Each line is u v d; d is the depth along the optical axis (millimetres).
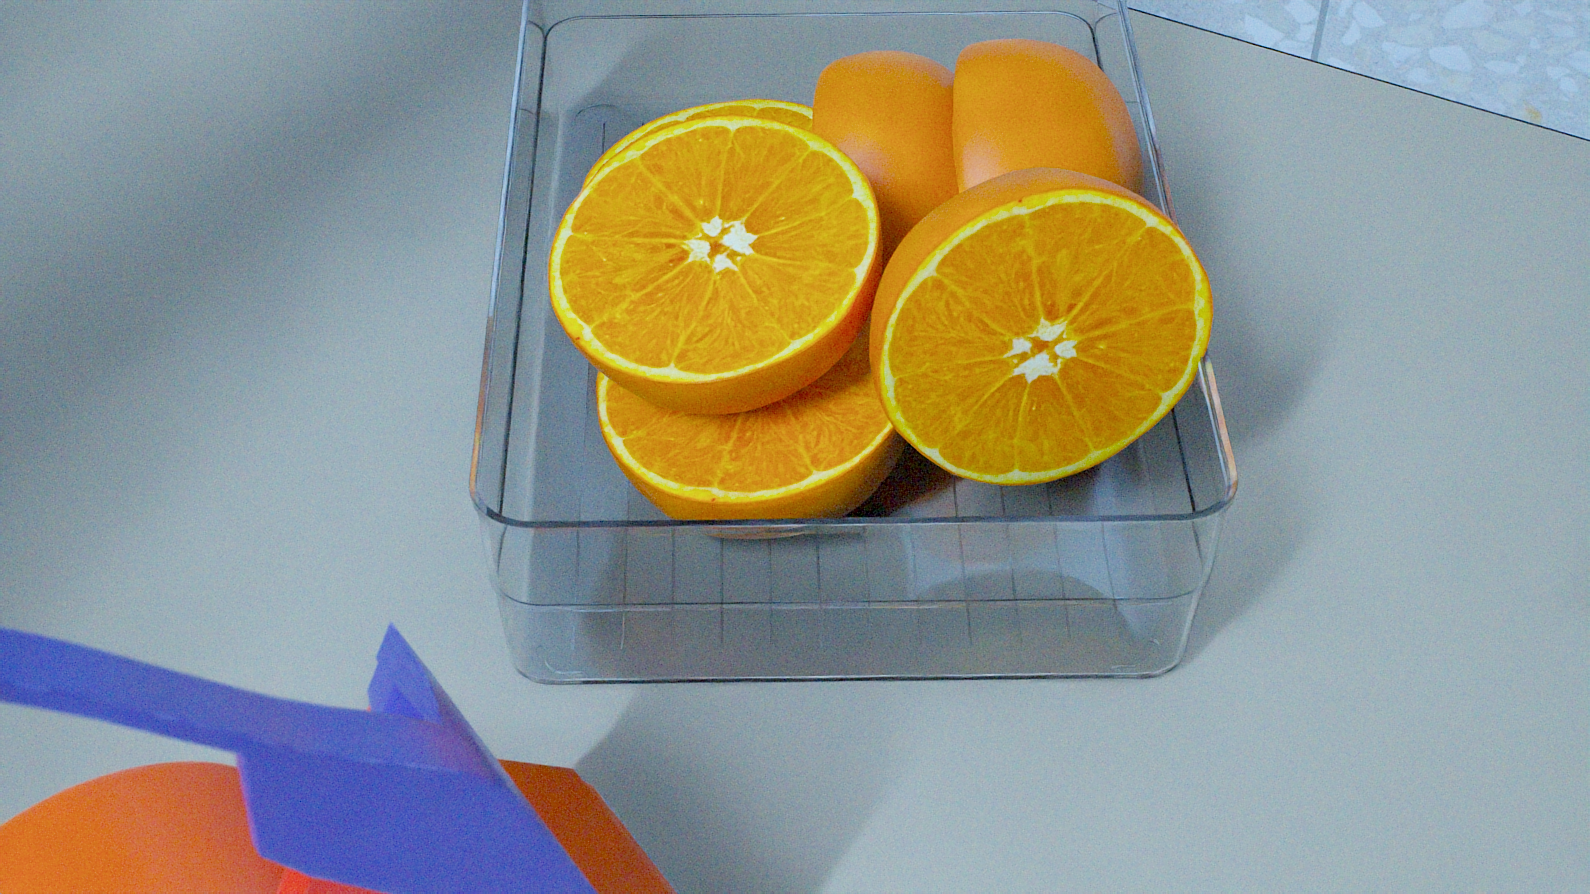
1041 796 463
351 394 553
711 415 496
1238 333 566
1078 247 456
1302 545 513
